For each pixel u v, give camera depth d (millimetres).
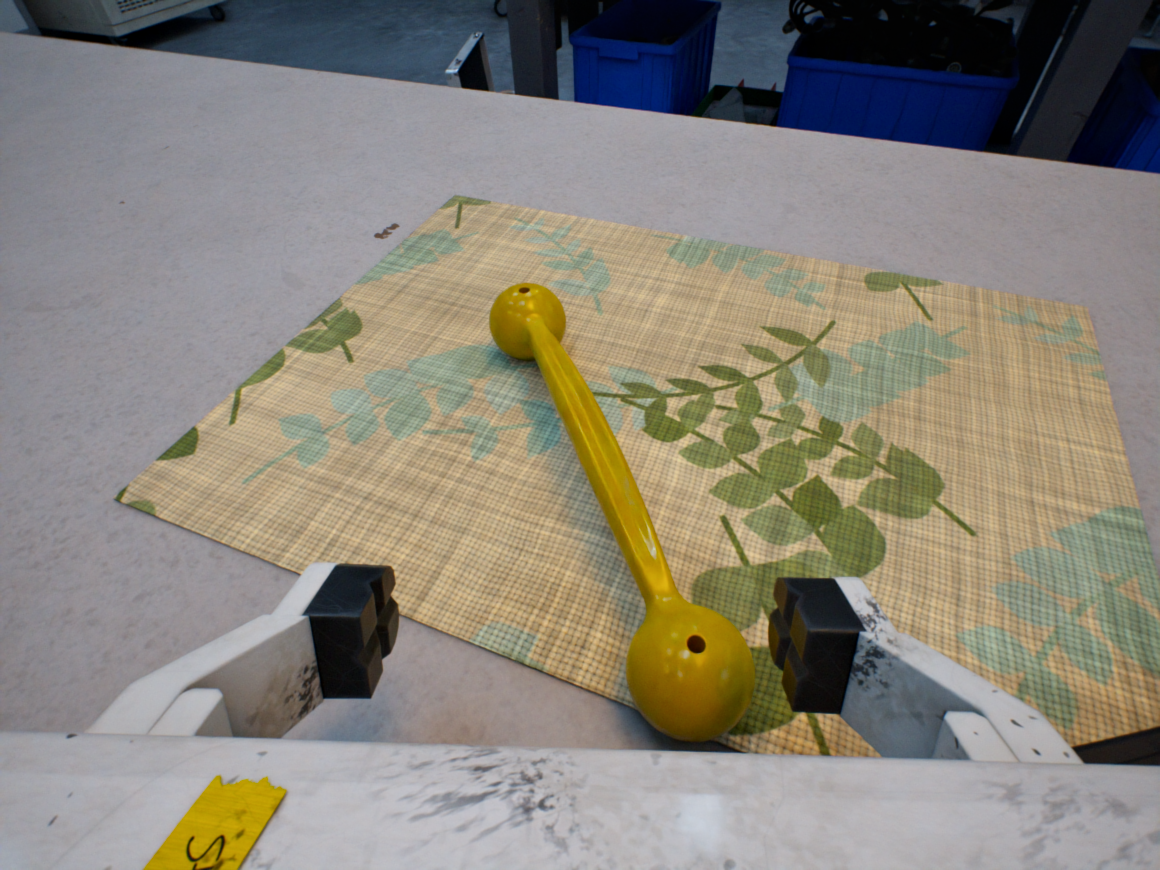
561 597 176
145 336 266
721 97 1891
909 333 254
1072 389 229
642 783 62
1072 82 1146
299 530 194
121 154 400
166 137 418
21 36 600
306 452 216
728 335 256
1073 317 258
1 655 169
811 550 185
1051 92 1168
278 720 98
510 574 181
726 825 58
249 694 92
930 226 314
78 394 242
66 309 282
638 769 64
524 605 175
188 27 3876
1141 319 258
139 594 181
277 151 398
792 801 61
